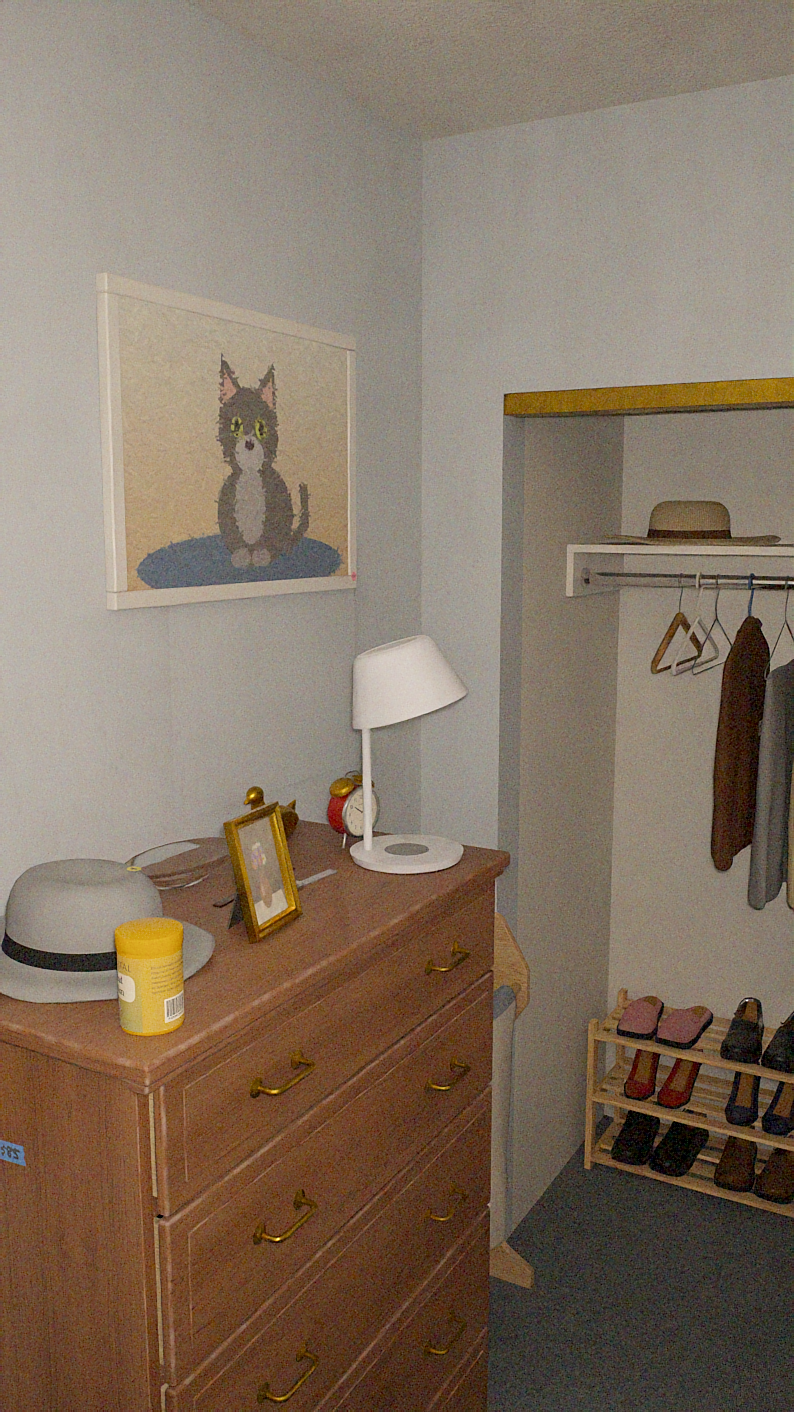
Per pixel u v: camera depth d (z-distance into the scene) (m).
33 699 1.659
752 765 2.791
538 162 2.379
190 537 1.905
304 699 2.264
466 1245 1.950
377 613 2.483
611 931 3.388
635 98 2.244
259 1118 1.379
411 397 2.542
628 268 2.315
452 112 2.325
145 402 1.787
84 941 1.388
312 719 2.294
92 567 1.741
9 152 1.547
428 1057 1.763
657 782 3.259
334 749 2.374
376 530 2.454
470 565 2.577
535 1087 2.960
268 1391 1.428
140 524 1.799
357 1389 1.644
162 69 1.788
